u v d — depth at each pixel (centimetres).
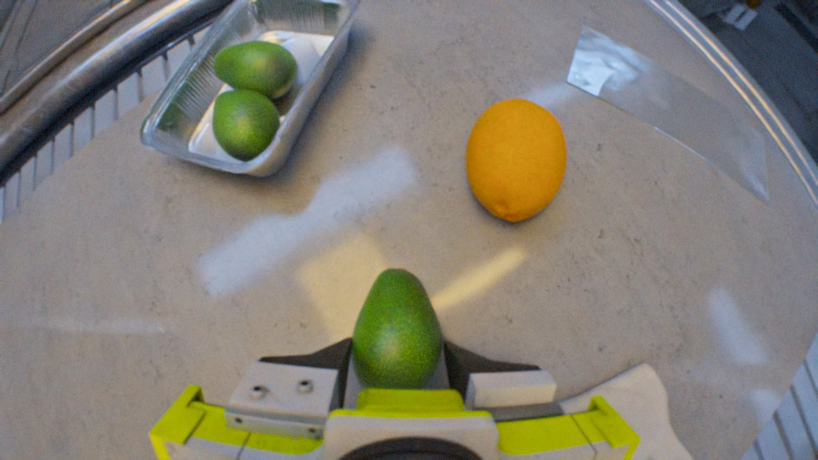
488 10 32.9
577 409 19.5
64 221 25.0
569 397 21.1
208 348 21.9
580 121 28.2
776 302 22.7
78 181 26.5
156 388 20.7
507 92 29.0
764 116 30.3
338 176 26.2
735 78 32.2
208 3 34.9
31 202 25.7
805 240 24.7
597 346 22.2
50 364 20.4
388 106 28.4
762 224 25.3
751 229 25.1
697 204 25.8
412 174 26.3
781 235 24.9
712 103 29.8
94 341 21.5
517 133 19.4
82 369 20.6
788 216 25.7
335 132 27.5
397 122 27.8
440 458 7.7
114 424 19.3
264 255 24.2
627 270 23.9
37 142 33.3
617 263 24.1
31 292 22.4
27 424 18.1
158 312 22.6
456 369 15.6
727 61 33.4
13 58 29.5
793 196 26.5
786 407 19.3
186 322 22.5
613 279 23.7
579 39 31.6
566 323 22.8
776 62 162.8
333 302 23.2
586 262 24.2
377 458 7.7
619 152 27.3
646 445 19.3
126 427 19.4
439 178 26.2
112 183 26.3
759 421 19.1
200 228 24.8
